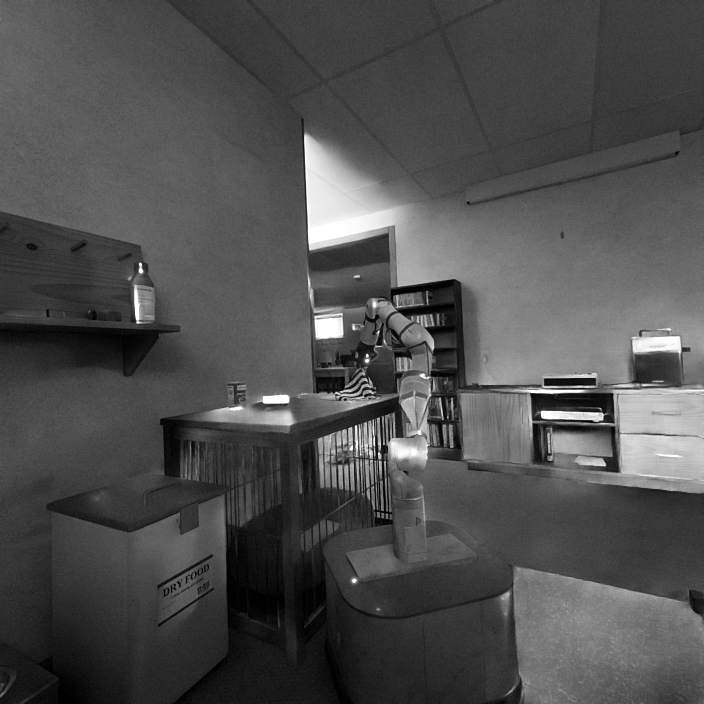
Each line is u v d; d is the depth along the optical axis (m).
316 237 4.256
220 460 1.700
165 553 1.009
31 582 1.115
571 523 2.043
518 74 2.082
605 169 2.921
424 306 3.442
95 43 1.339
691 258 2.742
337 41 1.813
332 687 1.089
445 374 3.548
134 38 1.460
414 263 3.713
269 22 1.699
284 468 1.179
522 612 1.356
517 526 2.030
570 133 2.667
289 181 2.219
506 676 0.971
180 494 1.131
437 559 1.115
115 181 1.368
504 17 1.732
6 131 1.116
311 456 2.203
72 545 1.055
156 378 1.461
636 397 2.505
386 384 6.935
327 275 6.681
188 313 1.594
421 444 1.125
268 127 2.085
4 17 1.130
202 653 1.092
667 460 2.433
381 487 2.721
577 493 2.465
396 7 1.656
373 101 2.236
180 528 1.032
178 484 1.153
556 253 3.137
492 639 0.958
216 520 1.151
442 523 1.374
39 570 1.131
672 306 2.791
